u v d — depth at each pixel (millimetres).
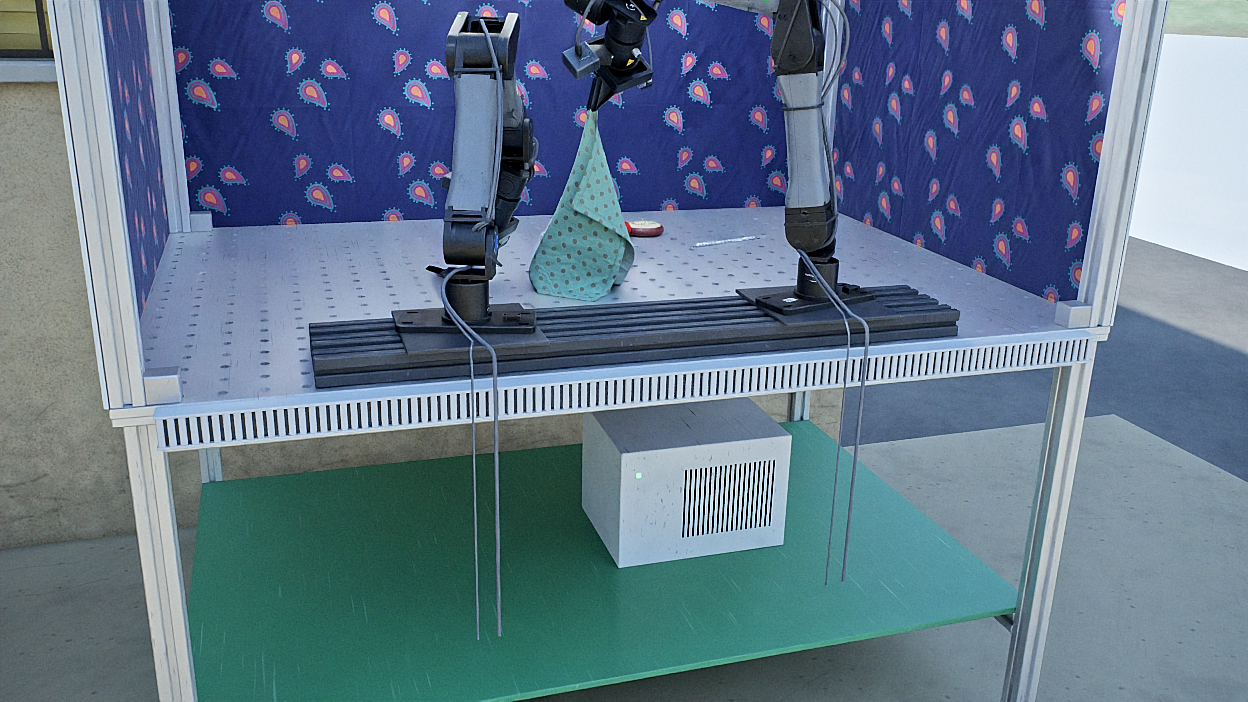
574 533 2173
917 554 2132
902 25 2255
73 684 2043
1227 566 2596
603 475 2100
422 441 2762
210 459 2338
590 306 1630
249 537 2119
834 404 3145
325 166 2263
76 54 1179
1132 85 1619
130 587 2367
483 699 1665
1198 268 6309
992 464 3117
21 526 2503
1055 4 1816
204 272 1901
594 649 1798
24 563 2449
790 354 1578
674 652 1797
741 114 2518
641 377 1479
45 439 2461
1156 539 2714
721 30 2439
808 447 2612
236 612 1871
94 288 1254
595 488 2164
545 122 2379
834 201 1646
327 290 1823
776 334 1575
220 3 2106
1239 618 2379
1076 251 1813
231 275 1887
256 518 2193
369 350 1416
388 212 2334
